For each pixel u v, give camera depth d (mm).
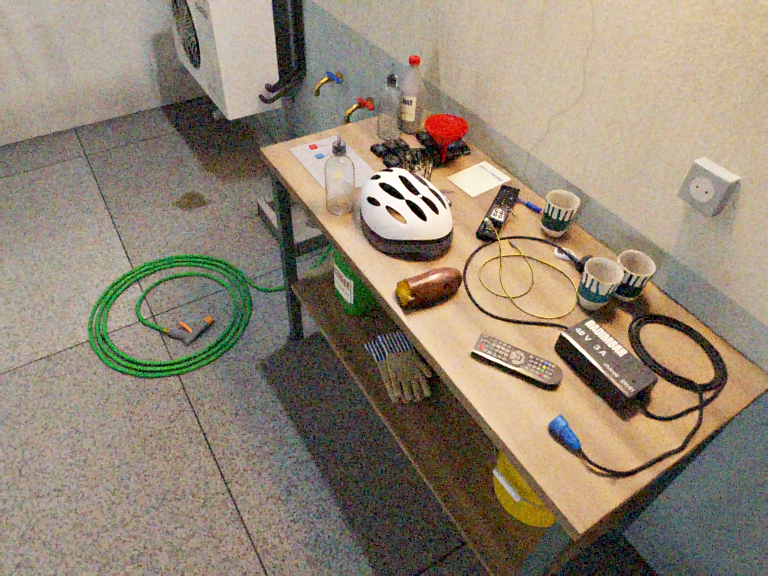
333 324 1826
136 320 2223
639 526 1608
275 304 2313
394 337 1755
